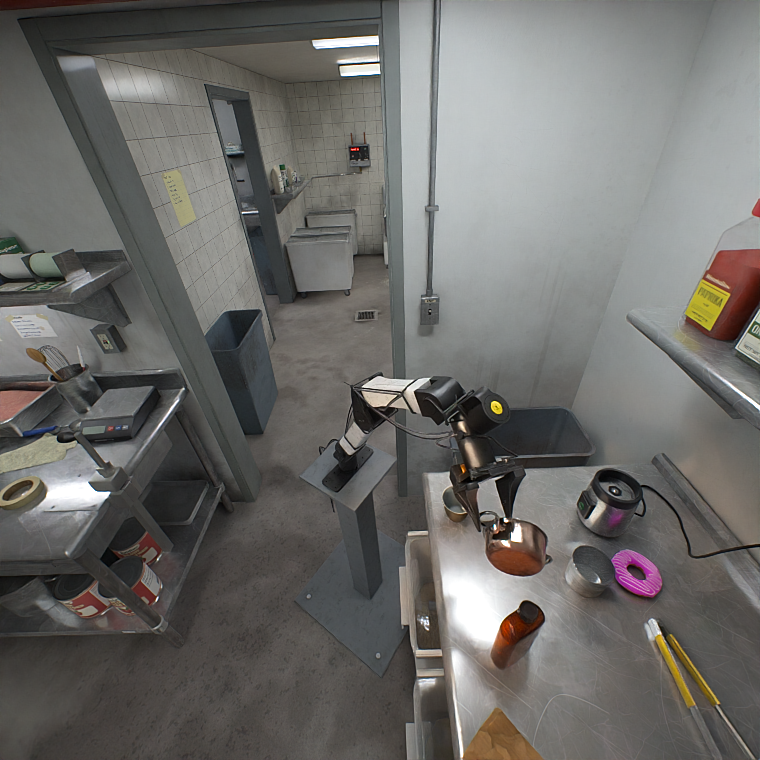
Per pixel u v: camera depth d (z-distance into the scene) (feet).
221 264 8.459
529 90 3.233
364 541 4.458
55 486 3.830
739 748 2.040
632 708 2.197
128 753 4.199
